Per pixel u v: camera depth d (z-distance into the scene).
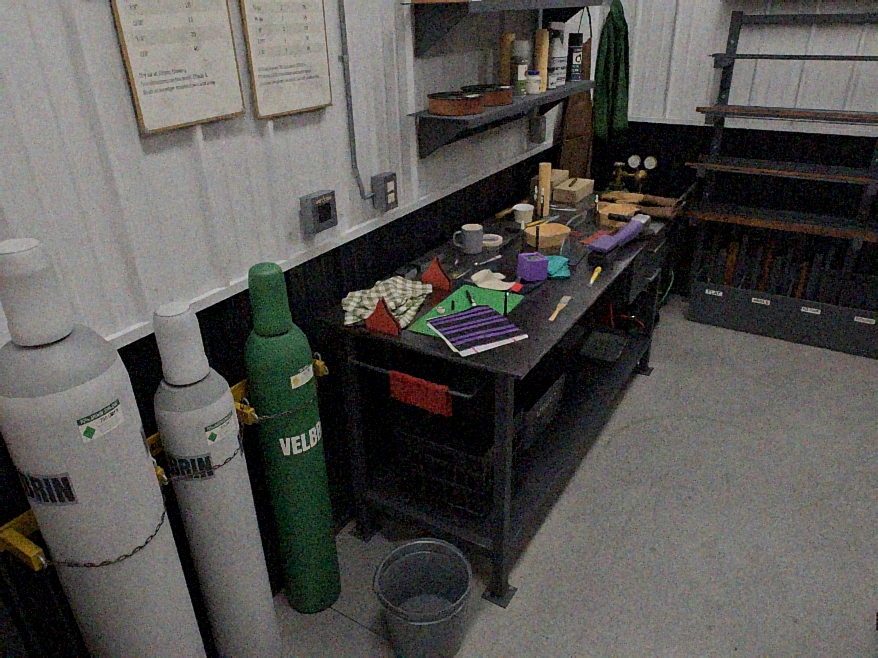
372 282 2.272
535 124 3.054
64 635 1.518
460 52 2.437
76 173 1.307
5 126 1.181
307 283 1.976
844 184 3.514
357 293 2.094
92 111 1.301
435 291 2.140
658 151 3.961
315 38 1.756
